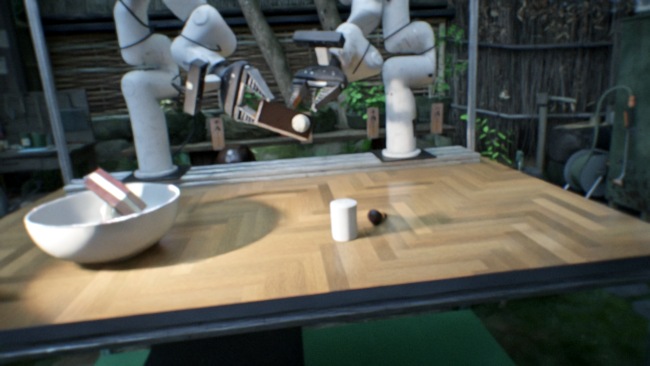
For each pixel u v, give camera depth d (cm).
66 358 174.9
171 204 73.3
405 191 104.3
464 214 85.8
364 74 105.3
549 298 197.6
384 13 124.9
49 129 322.2
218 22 91.8
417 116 355.5
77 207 81.2
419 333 143.7
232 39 99.0
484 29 424.2
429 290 60.6
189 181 120.7
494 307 194.1
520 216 82.9
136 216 66.5
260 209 96.5
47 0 398.9
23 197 316.6
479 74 437.5
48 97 123.5
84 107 321.7
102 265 71.2
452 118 468.2
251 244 76.5
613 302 192.0
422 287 60.3
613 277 66.3
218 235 81.9
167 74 123.4
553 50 406.3
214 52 92.5
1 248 81.6
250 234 81.5
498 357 129.8
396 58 125.0
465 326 146.1
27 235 88.1
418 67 124.8
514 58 420.8
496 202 92.2
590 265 63.2
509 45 409.2
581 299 196.5
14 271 70.9
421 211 89.1
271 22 415.2
